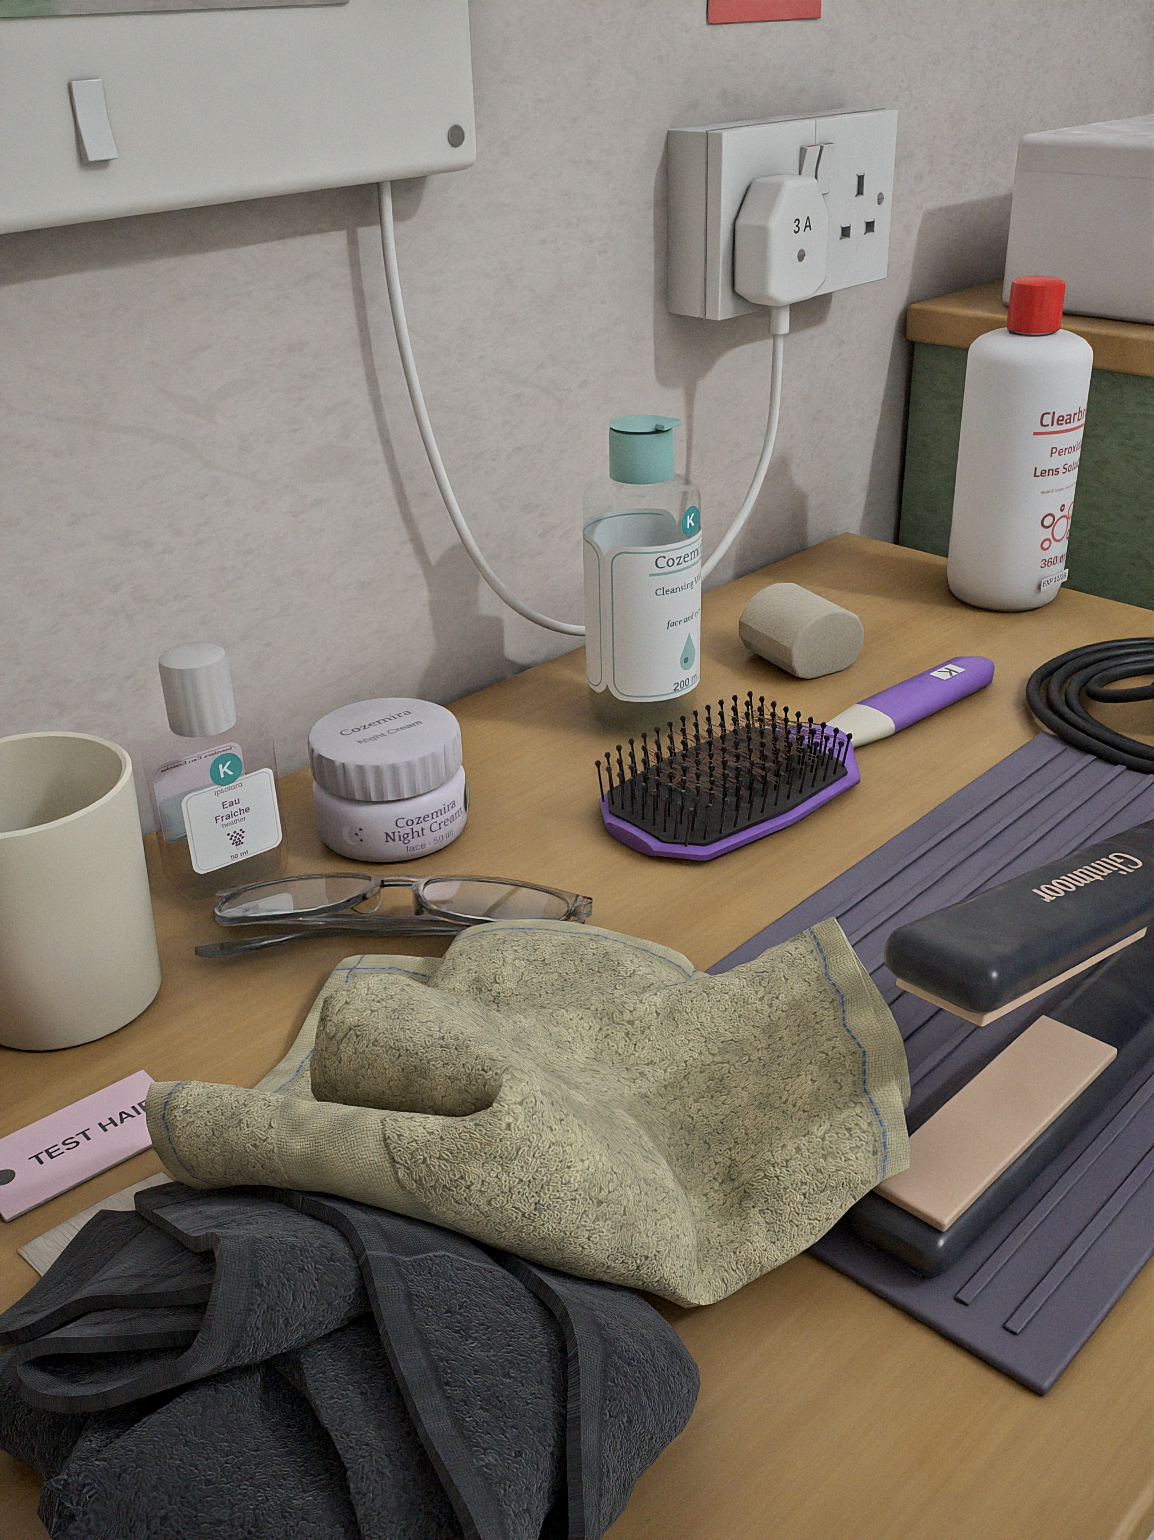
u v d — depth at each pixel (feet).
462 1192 1.092
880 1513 1.063
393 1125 1.116
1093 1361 1.174
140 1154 1.421
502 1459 0.949
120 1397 0.993
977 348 2.408
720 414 2.592
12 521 1.714
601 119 2.167
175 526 1.874
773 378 2.421
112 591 1.839
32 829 1.428
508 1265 1.154
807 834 1.917
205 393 1.842
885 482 3.055
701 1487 1.086
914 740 2.143
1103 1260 1.251
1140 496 2.711
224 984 1.664
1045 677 2.291
